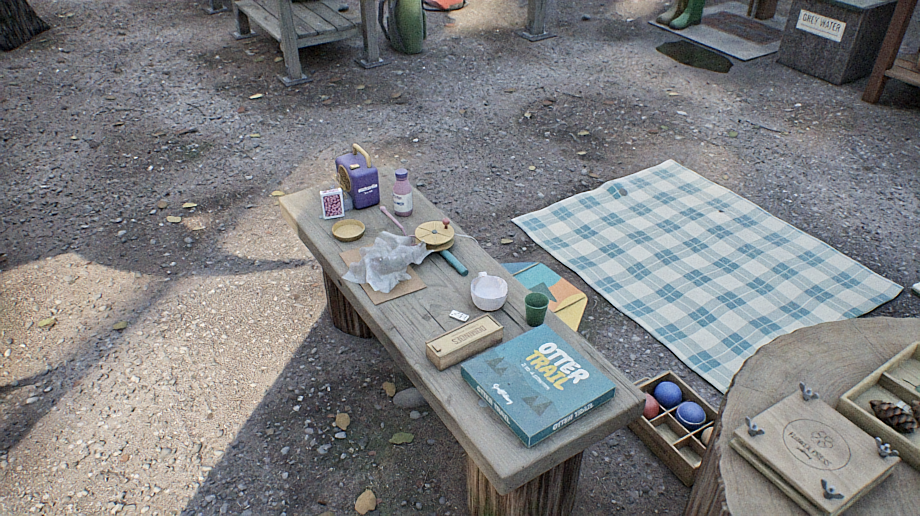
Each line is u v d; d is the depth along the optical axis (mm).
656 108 3956
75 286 2656
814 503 1048
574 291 2641
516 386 1597
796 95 4100
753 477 1121
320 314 2538
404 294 1922
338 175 2291
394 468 2014
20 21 4663
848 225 3025
